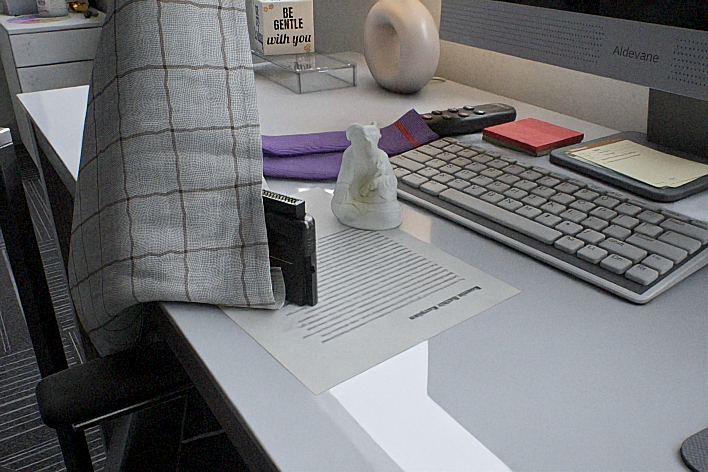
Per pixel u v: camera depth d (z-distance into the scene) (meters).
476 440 0.317
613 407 0.337
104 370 0.517
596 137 0.735
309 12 0.984
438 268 0.468
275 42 0.986
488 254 0.487
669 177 0.595
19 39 2.401
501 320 0.409
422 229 0.526
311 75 1.019
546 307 0.422
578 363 0.370
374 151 0.508
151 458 0.552
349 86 0.954
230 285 0.413
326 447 0.313
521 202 0.543
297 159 0.649
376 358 0.374
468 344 0.386
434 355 0.377
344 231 0.523
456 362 0.371
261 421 0.329
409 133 0.706
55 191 0.952
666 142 0.675
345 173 0.525
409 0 0.868
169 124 0.421
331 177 0.613
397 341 0.389
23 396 1.478
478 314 0.415
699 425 0.325
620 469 0.300
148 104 0.421
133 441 0.536
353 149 0.518
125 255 0.434
